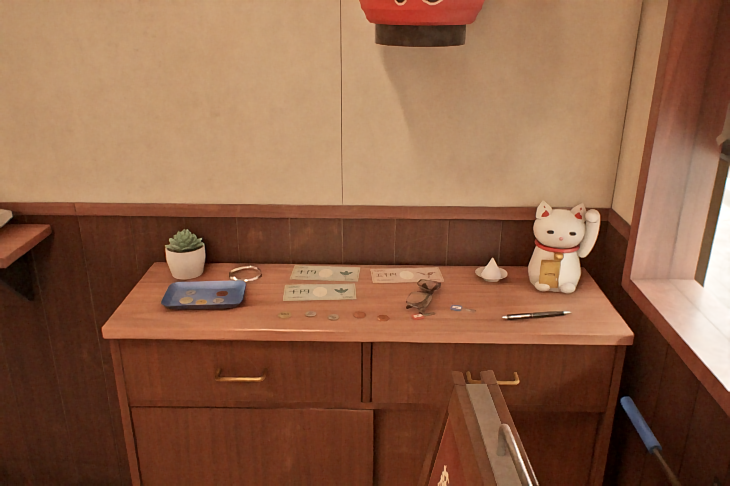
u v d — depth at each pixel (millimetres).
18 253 1334
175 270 1394
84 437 1694
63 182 1439
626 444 1344
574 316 1261
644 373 1259
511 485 689
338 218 1461
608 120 1372
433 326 1220
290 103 1368
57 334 1582
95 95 1367
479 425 783
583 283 1402
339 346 1227
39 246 1496
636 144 1309
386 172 1420
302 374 1251
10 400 1655
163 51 1332
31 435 1694
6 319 1568
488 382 873
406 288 1373
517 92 1353
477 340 1207
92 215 1461
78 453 1714
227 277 1420
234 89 1359
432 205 1447
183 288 1355
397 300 1320
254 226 1471
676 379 1127
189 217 1465
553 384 1252
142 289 1361
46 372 1622
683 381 1101
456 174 1420
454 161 1409
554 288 1354
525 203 1442
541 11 1294
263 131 1391
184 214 1456
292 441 1317
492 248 1483
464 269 1468
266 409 1289
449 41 1105
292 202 1449
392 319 1245
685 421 1093
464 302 1314
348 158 1410
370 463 1335
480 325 1225
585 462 1353
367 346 1233
